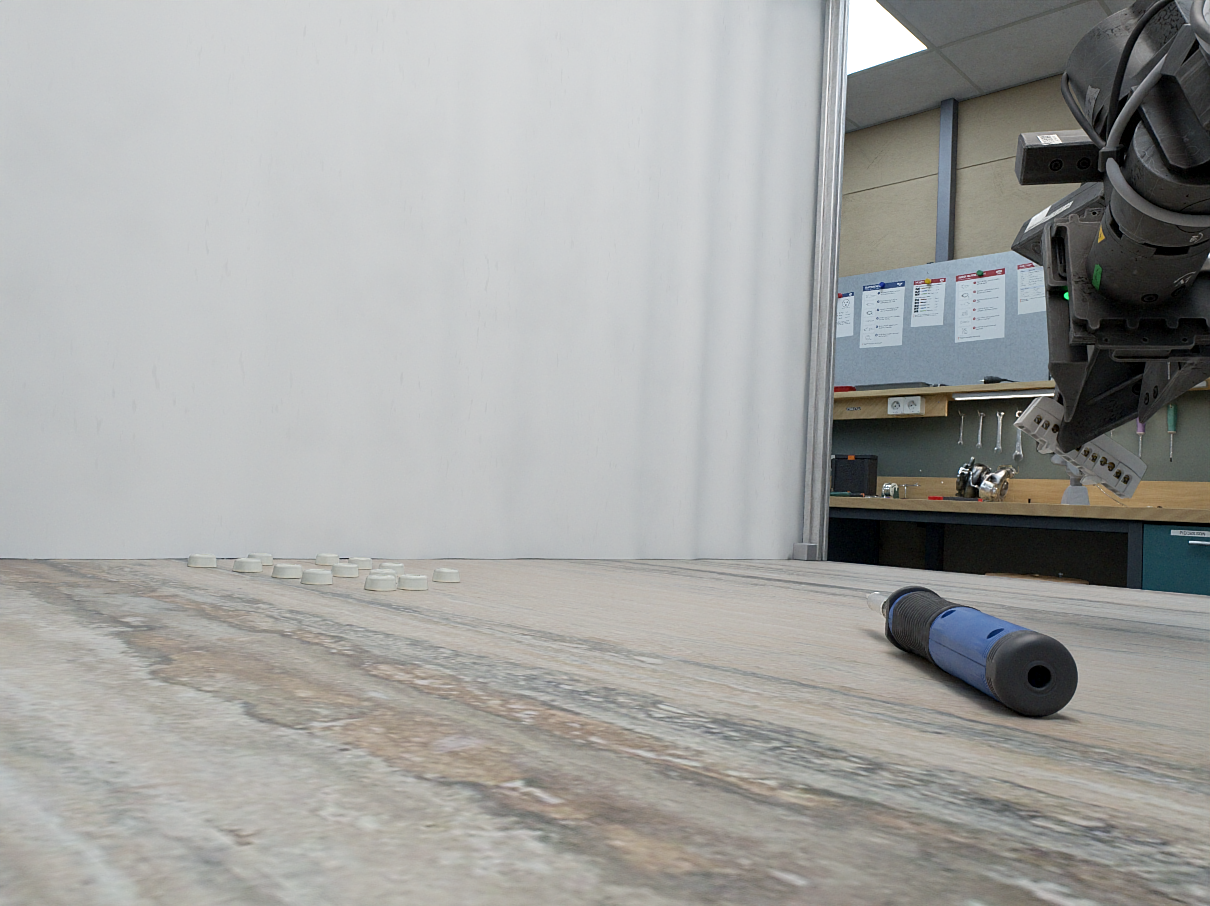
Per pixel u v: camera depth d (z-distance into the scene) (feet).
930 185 13.683
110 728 0.770
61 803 0.586
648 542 4.024
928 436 13.068
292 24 2.860
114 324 2.464
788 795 0.690
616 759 0.762
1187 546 8.778
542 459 3.595
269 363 2.806
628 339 3.894
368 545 3.052
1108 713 1.081
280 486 2.816
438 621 1.563
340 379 2.952
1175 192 1.441
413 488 3.125
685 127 4.212
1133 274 1.636
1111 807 0.705
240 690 0.943
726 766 0.760
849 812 0.657
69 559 2.363
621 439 3.860
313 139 2.898
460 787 0.665
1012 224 12.777
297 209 2.862
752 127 4.564
